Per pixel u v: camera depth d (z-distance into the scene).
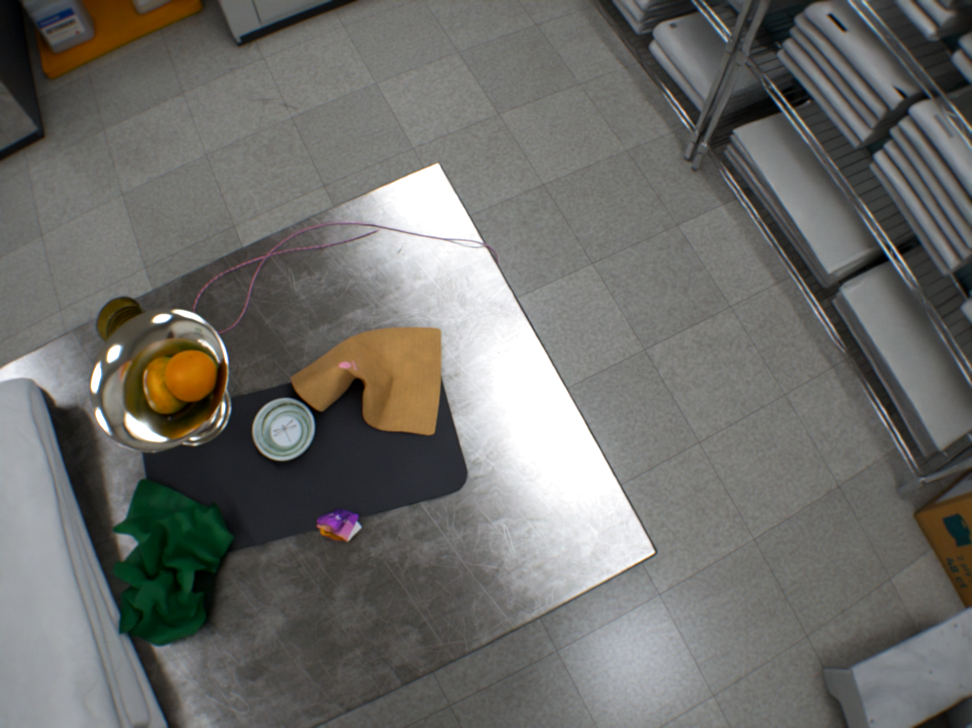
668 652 1.876
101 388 1.007
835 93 1.680
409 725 1.807
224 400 1.155
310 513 1.108
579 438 1.158
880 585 1.933
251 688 1.025
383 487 1.123
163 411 1.018
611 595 1.924
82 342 1.195
